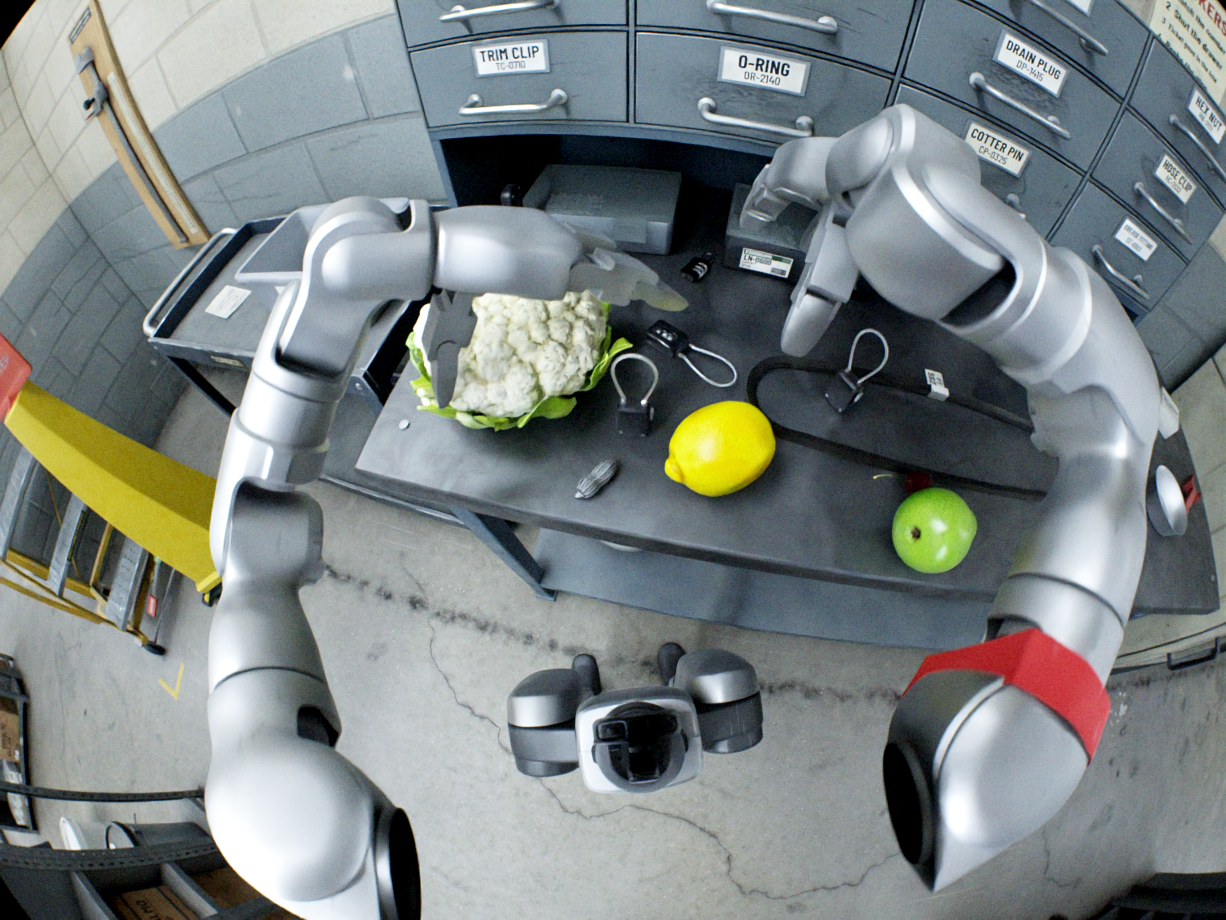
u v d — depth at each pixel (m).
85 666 0.909
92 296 0.904
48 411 0.430
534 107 0.291
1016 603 0.130
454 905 0.785
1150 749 0.741
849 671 1.104
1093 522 0.114
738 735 0.454
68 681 0.838
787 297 0.502
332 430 1.267
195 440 1.468
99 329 0.995
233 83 0.447
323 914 0.073
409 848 0.133
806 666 1.118
